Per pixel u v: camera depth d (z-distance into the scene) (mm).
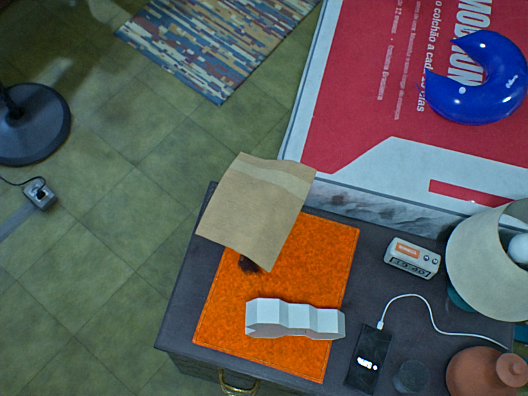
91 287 2038
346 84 1566
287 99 2386
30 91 2331
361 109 1537
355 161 1455
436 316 1415
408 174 1439
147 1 2587
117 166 2239
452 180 1434
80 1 2579
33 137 2238
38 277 2049
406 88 1566
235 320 1396
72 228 2129
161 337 1379
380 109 1537
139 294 2031
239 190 1360
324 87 1552
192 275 1445
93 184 2205
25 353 1939
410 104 1545
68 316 1994
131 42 2485
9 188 2190
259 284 1434
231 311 1405
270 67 2451
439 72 1590
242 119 2341
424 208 1430
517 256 1149
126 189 2199
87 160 2247
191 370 1699
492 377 1170
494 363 1180
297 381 1344
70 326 1980
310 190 1481
